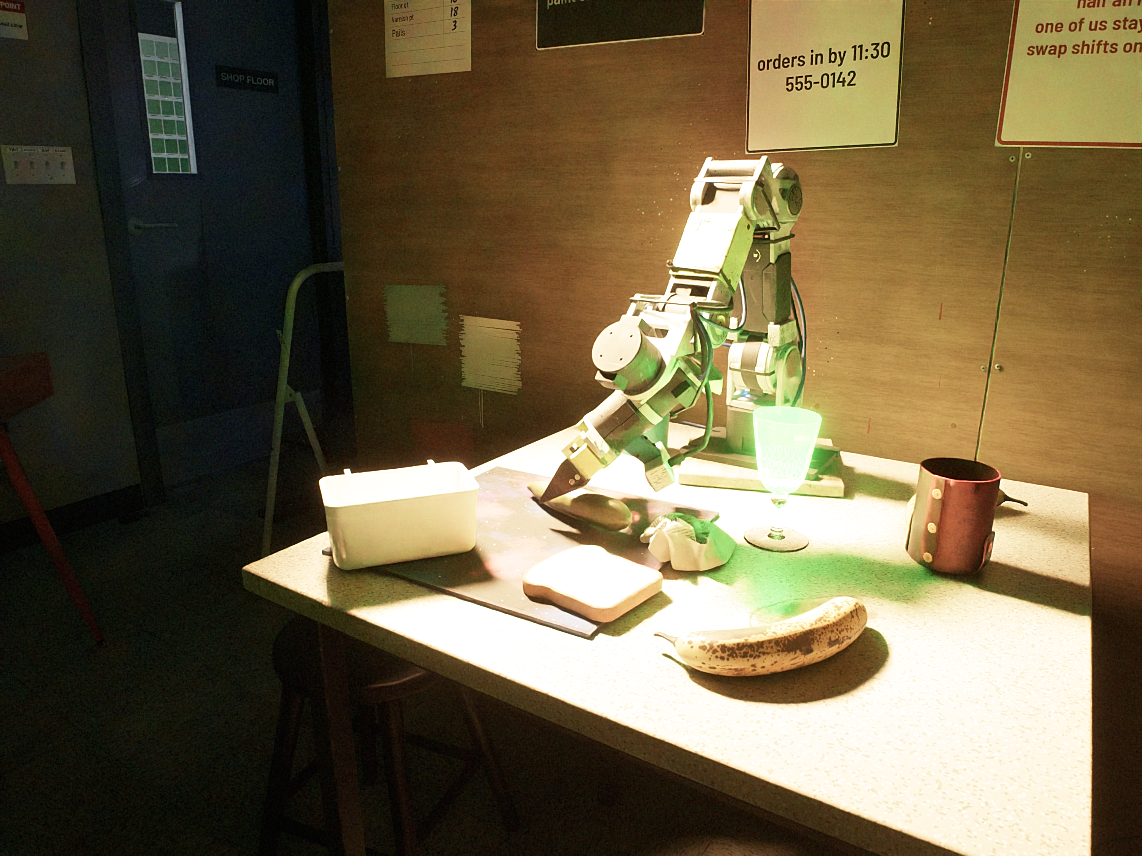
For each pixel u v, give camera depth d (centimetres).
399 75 142.6
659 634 60.6
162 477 284.2
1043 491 94.8
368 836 135.6
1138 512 93.8
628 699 54.8
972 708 53.5
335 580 71.8
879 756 48.9
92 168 246.3
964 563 72.1
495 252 140.0
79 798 142.0
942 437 105.0
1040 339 95.7
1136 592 95.9
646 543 79.2
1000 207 94.8
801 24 102.4
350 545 71.3
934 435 105.6
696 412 125.1
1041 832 42.4
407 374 159.7
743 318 88.2
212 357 302.3
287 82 309.1
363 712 137.3
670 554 73.4
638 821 139.7
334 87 152.6
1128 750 100.4
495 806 143.1
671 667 58.7
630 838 135.9
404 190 148.6
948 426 104.3
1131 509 94.2
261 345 320.1
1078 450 96.1
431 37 136.6
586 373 135.1
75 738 158.4
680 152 116.3
